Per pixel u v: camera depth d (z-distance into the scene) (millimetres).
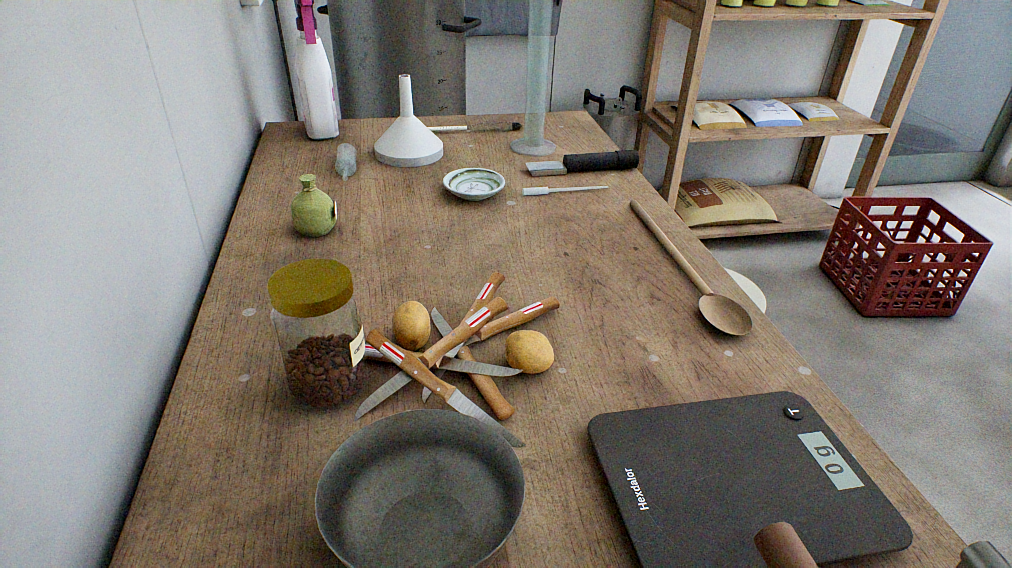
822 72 2651
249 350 656
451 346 623
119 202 551
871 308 2202
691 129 2305
